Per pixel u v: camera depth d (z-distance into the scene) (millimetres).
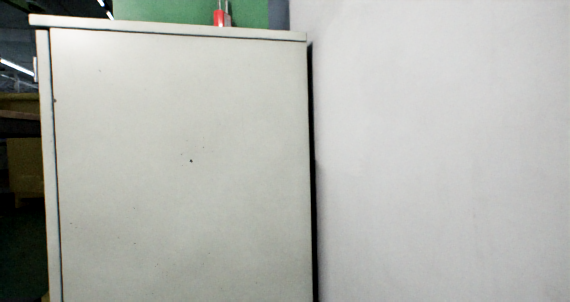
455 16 293
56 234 526
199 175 578
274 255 616
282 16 855
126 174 548
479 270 278
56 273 528
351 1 483
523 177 238
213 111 581
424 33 333
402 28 368
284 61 610
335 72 544
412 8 350
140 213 555
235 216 596
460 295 300
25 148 3223
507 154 249
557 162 215
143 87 551
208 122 579
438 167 321
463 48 286
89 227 536
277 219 615
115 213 545
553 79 215
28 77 5507
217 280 591
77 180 530
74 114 526
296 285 629
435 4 316
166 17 613
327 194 603
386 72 402
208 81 577
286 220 620
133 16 597
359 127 475
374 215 443
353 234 506
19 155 3221
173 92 563
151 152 557
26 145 3222
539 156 226
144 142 554
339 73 533
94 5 5684
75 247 532
